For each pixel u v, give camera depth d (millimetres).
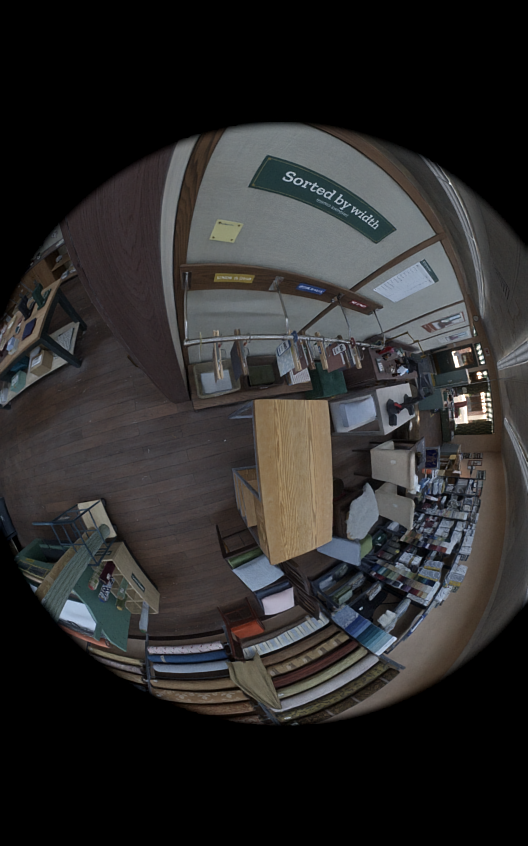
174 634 950
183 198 119
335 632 1127
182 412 1574
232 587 1596
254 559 1109
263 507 890
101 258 83
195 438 1622
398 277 604
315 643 988
